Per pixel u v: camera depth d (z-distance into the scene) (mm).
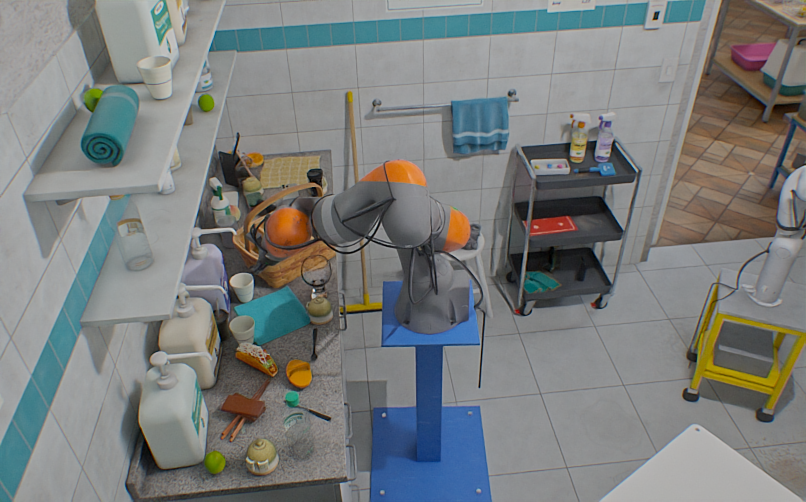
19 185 1257
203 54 1826
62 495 1322
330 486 1764
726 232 4005
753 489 1684
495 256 3659
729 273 2826
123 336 1736
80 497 1402
